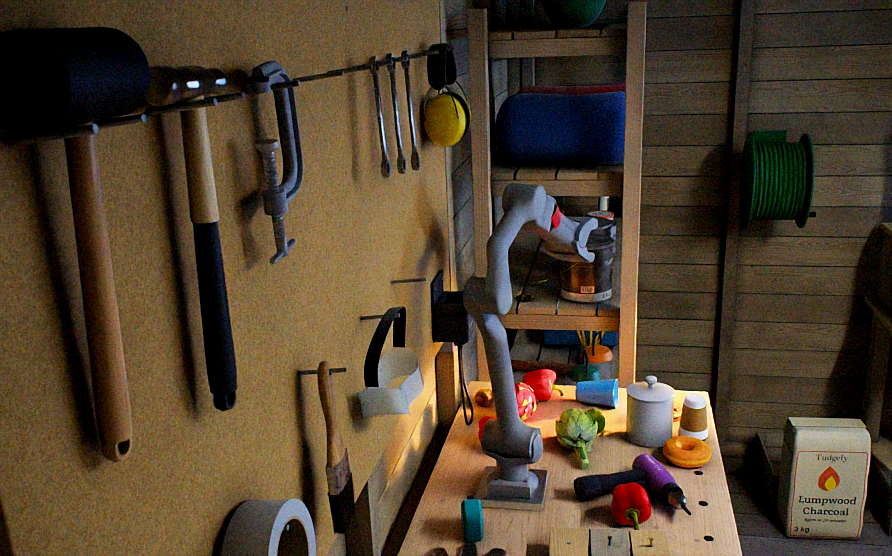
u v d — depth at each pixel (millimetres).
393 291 1447
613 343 3090
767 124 3252
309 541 895
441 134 1603
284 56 959
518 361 2956
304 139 1026
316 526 1100
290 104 879
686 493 1731
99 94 526
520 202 1607
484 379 2413
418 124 1594
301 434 1039
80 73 505
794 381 3545
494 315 1575
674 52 3236
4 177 529
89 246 568
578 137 2247
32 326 557
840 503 3000
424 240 1666
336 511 1052
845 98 3172
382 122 1207
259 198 902
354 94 1212
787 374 3541
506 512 1690
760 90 3219
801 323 3464
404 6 1473
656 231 3460
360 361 1271
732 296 3435
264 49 905
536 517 1669
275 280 949
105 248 576
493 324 1565
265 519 825
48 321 573
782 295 3443
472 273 2611
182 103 677
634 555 1479
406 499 1851
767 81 3205
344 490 1058
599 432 1964
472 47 2134
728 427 3664
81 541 614
